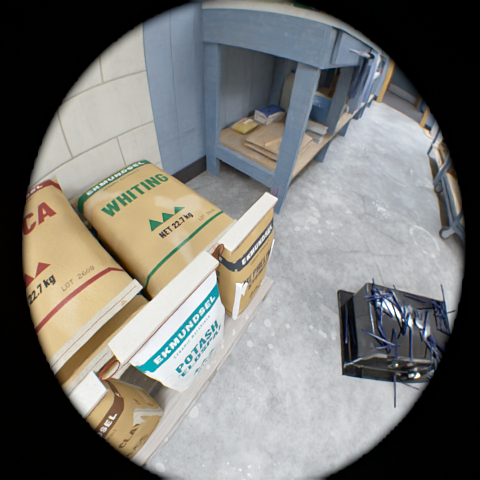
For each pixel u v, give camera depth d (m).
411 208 1.401
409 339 0.630
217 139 1.162
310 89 0.709
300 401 0.640
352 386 0.677
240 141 1.204
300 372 0.697
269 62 1.348
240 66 1.144
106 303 0.367
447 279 1.024
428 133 2.945
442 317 0.688
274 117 1.421
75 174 0.693
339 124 1.620
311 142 1.313
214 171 1.314
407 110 3.787
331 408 0.631
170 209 0.622
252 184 1.326
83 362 0.384
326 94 2.221
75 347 0.312
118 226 0.567
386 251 1.099
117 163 0.829
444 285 0.995
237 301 0.559
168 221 0.592
